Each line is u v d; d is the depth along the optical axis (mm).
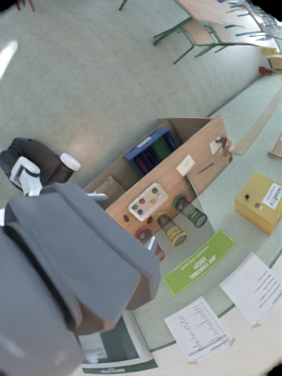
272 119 738
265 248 398
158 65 1032
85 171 1318
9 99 716
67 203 86
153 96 1192
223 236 578
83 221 82
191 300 468
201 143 673
